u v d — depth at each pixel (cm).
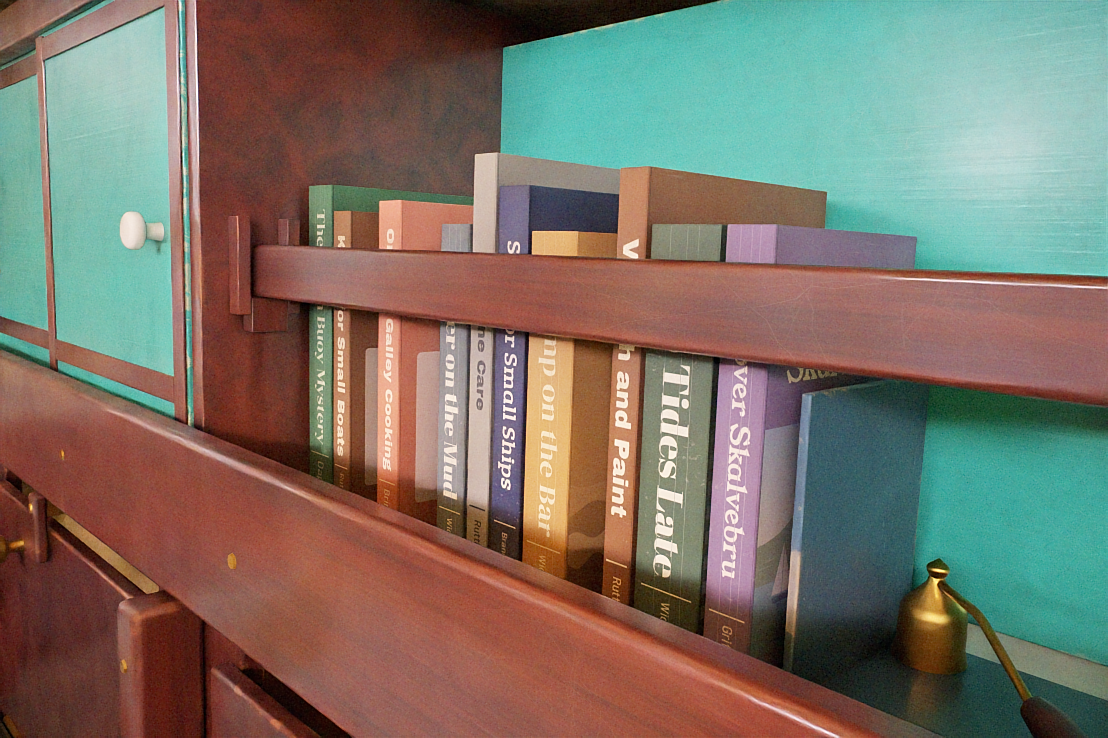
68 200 63.8
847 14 43.2
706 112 49.6
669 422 33.5
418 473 48.1
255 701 43.6
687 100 50.4
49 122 65.7
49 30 64.2
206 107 47.7
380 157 55.6
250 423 51.6
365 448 51.3
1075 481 37.4
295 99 51.2
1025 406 38.6
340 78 53.0
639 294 29.4
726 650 22.8
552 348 37.8
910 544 38.0
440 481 44.4
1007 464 39.3
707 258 31.7
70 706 66.9
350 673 34.5
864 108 42.9
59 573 66.7
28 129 74.1
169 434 46.7
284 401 53.0
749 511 31.2
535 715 26.6
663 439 33.8
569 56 56.9
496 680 27.9
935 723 31.3
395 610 31.8
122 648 48.7
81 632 63.6
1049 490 38.1
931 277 22.5
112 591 57.9
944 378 22.4
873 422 34.1
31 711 75.8
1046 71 37.1
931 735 19.0
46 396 62.7
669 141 51.6
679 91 50.8
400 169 56.7
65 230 64.8
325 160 53.0
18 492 77.3
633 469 35.0
